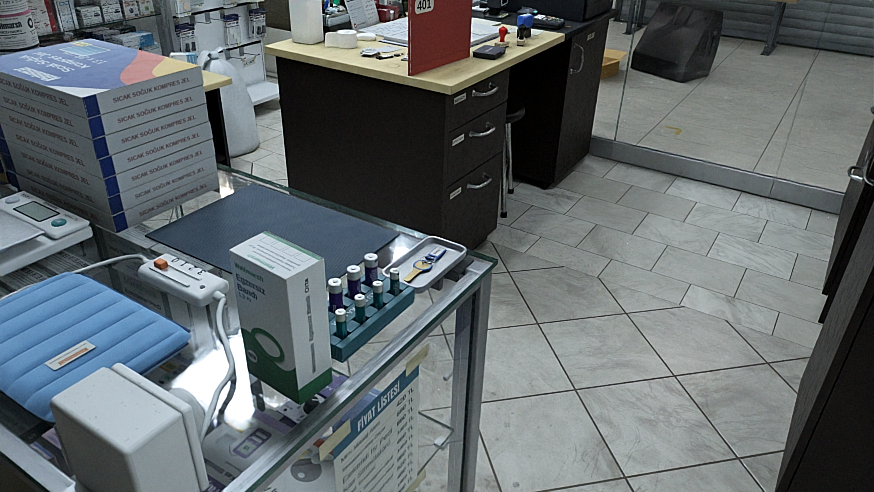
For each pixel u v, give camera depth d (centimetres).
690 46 452.4
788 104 423.7
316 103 225.8
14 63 86.8
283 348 56.7
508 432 174.8
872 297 120.2
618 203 294.3
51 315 66.0
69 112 78.6
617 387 190.8
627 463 166.7
